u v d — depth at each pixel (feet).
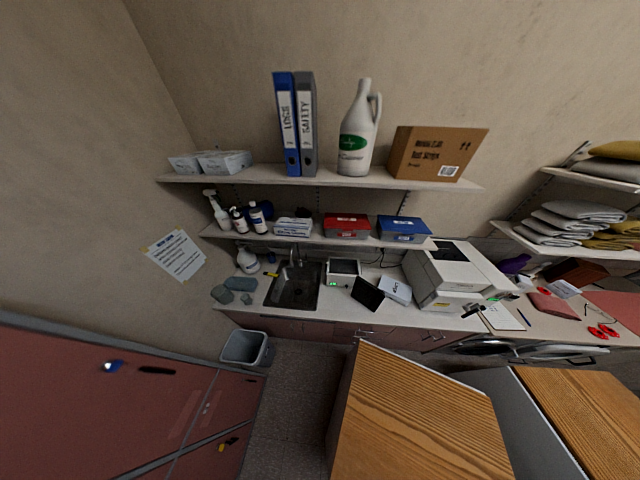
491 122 2.083
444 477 1.854
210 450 2.212
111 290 1.717
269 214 3.122
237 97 2.139
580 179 1.964
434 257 3.004
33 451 0.808
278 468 3.239
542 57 1.643
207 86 2.076
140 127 1.874
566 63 1.653
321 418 3.841
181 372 1.699
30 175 1.191
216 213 2.580
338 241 2.598
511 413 2.692
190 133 2.517
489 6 1.457
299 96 1.421
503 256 3.881
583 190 2.590
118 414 1.166
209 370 2.129
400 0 1.483
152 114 1.987
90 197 1.517
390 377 2.650
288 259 4.472
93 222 1.549
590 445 2.033
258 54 1.829
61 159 1.330
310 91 1.391
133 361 1.252
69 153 1.370
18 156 1.137
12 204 1.128
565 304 3.162
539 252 2.335
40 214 1.248
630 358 3.536
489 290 2.572
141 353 1.310
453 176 1.820
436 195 2.923
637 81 1.687
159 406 1.474
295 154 1.797
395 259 4.294
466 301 2.750
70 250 1.415
